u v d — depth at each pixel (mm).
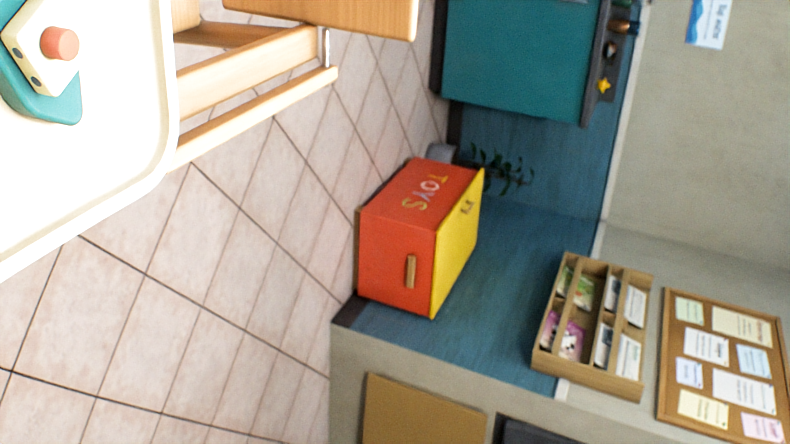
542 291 3321
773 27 3272
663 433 2525
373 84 2897
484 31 3342
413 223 2879
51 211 471
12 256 428
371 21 775
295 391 2766
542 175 4063
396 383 2926
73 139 477
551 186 4067
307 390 2886
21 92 400
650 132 3718
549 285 3374
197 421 2090
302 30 792
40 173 455
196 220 1872
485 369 2776
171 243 1787
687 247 3828
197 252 1908
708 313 3232
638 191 3868
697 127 3609
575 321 3099
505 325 3052
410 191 3157
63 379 1500
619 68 3636
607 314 3041
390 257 2969
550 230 3891
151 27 525
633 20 3537
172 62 541
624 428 2570
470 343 2919
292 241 2460
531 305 3207
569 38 3193
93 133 495
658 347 2991
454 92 3525
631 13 3528
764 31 3298
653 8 3476
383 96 3039
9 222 436
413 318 3048
